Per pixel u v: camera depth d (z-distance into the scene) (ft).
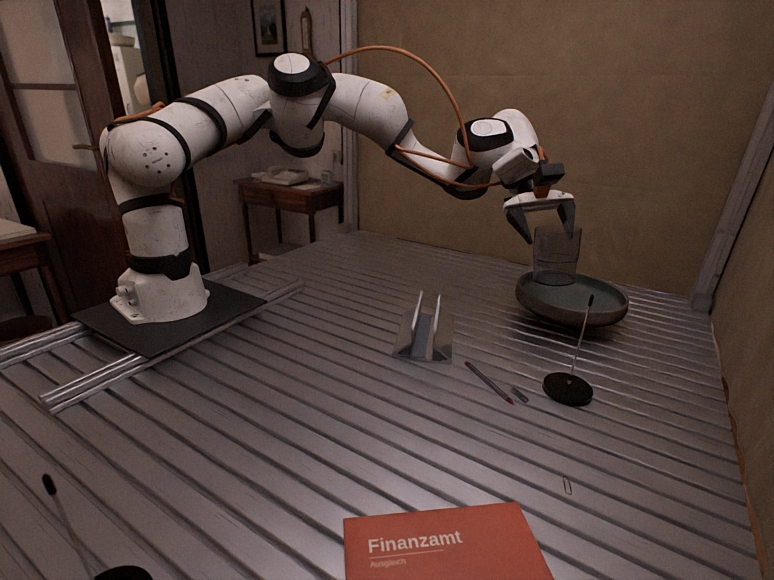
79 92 4.569
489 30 3.850
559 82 3.708
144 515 1.683
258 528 1.667
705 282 3.567
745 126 3.170
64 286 6.699
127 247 5.277
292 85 2.607
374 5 4.336
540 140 3.957
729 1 2.980
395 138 2.959
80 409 2.236
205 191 9.063
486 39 3.891
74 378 2.317
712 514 1.775
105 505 1.747
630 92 3.465
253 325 3.110
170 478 1.849
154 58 7.820
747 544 1.638
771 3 2.884
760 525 1.691
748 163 3.131
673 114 3.373
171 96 7.961
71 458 1.935
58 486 1.796
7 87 5.383
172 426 2.139
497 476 1.906
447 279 4.022
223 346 2.871
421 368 2.664
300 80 2.605
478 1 3.818
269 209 10.275
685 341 3.064
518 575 1.488
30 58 4.968
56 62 4.735
